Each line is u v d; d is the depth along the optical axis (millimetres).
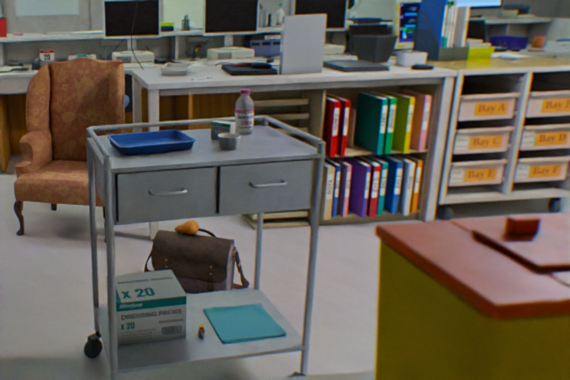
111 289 1714
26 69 4803
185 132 2018
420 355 472
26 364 2200
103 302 2637
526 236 474
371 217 3355
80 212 3785
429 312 454
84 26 7004
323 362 2154
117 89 3317
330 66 3396
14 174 4688
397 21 5165
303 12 4989
